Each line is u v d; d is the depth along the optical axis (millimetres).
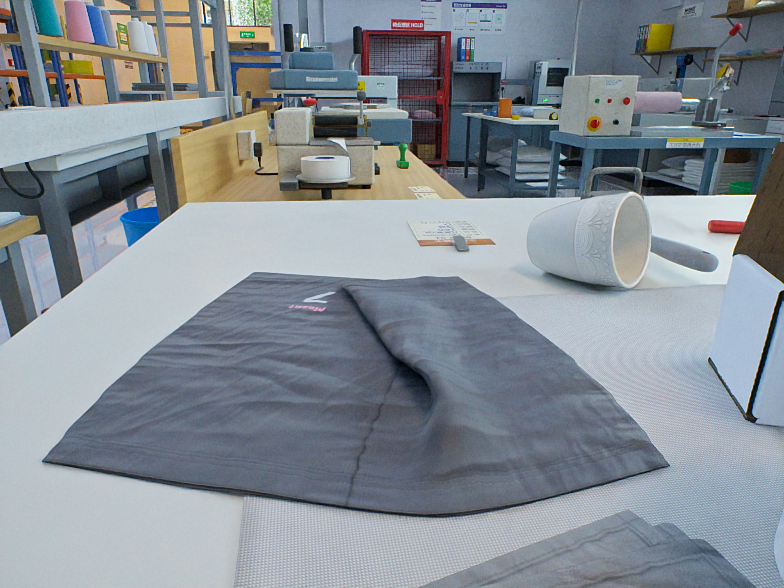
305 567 228
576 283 573
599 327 463
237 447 302
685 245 577
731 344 365
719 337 387
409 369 387
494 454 292
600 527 248
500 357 404
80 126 1122
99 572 227
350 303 505
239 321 468
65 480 281
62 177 1261
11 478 282
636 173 900
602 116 3036
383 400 348
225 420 328
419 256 662
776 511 261
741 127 4673
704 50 6195
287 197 1287
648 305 511
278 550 237
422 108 8161
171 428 320
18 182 1209
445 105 7465
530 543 242
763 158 3182
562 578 219
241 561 231
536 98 6259
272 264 628
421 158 7692
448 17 7760
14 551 237
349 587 220
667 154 6226
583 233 524
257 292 535
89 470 288
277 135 1322
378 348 418
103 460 292
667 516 258
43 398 354
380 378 375
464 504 260
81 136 1125
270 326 454
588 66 8199
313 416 330
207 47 12934
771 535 247
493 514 258
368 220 843
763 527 252
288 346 419
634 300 523
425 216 872
